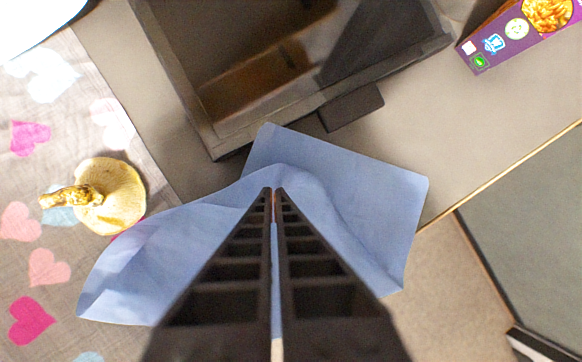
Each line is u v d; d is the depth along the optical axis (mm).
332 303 71
